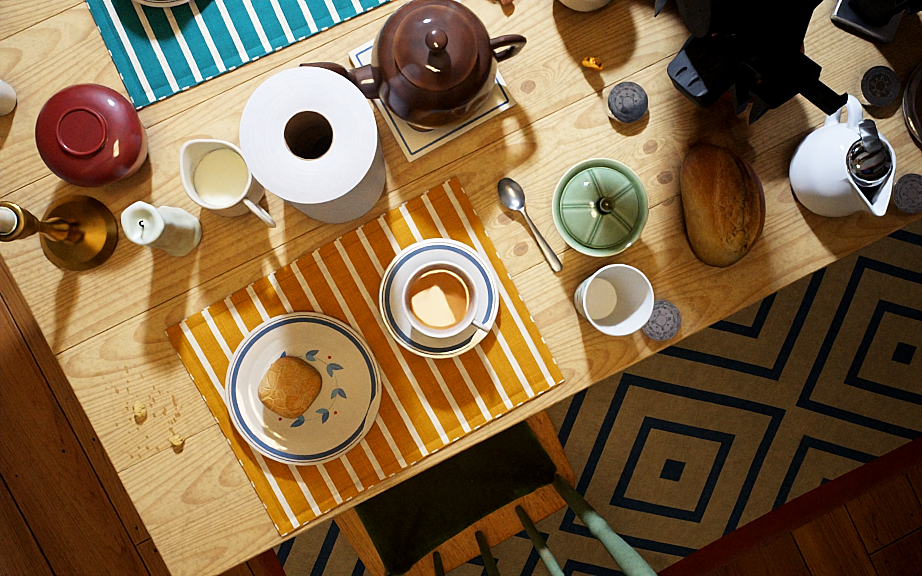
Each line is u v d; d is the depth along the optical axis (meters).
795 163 0.925
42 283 0.890
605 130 0.932
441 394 0.925
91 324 0.895
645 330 0.929
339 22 0.903
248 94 0.901
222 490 0.912
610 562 1.722
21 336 1.624
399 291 0.907
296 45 0.903
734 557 1.743
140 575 1.655
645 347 0.943
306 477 0.916
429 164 0.918
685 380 1.722
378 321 0.917
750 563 1.752
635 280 0.855
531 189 0.928
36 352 1.626
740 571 1.751
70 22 0.884
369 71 0.843
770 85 0.689
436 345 0.909
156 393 0.903
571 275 0.934
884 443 1.760
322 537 1.674
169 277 0.900
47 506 1.636
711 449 1.731
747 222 0.869
